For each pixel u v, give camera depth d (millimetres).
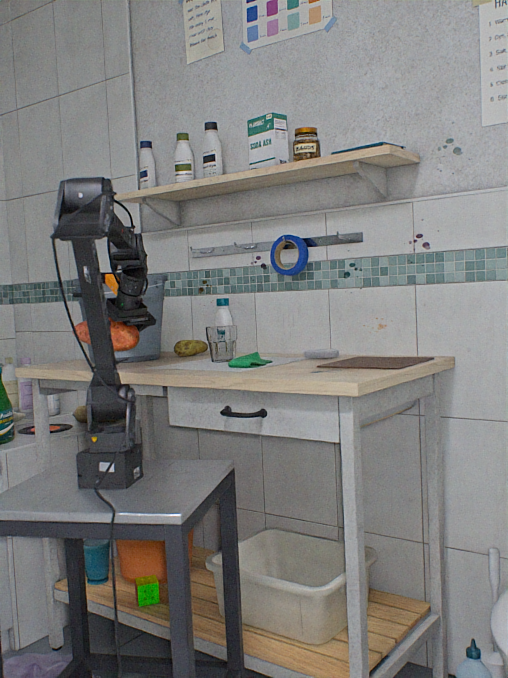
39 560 2051
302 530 2007
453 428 1710
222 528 1441
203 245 2146
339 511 1927
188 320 2208
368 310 1824
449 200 1670
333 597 1567
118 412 1315
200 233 2149
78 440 2167
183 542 1110
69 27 2434
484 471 1672
